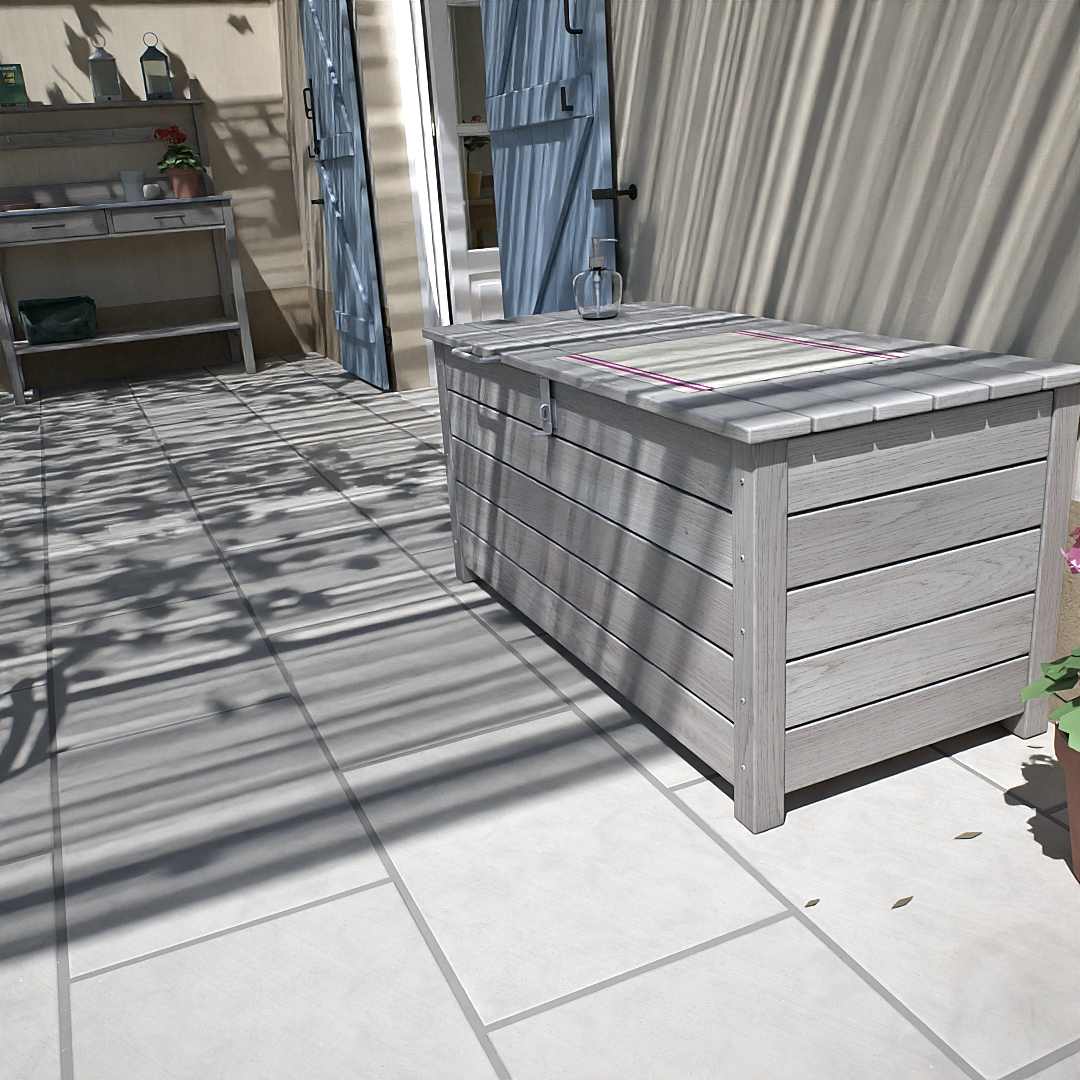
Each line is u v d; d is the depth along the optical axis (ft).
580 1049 3.623
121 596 8.111
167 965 4.158
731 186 7.061
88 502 10.735
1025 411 4.693
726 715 4.747
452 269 14.729
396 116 14.164
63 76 16.820
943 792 4.919
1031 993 3.722
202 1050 3.729
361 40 13.724
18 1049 3.786
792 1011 3.722
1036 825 4.634
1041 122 4.825
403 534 9.069
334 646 6.955
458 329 7.242
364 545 8.858
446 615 7.324
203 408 15.102
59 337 16.738
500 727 5.801
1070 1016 3.612
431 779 5.336
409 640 6.966
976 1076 3.412
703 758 5.021
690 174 7.470
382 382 15.166
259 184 18.456
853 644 4.662
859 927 4.102
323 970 4.076
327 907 4.433
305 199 18.085
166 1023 3.863
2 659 7.119
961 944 3.976
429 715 5.972
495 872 4.588
